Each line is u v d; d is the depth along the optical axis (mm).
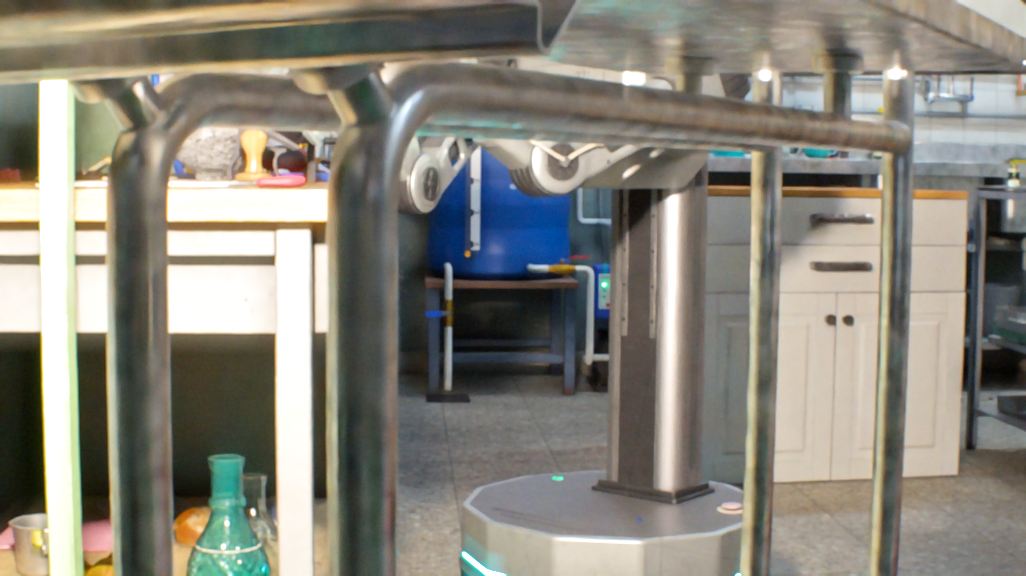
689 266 2437
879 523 1145
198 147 2035
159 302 570
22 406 2869
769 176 1180
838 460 3822
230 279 1658
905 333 1133
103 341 2889
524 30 433
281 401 1632
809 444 3813
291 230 1618
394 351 516
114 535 577
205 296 1658
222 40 495
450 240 5335
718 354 3759
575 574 2210
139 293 565
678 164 2296
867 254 3793
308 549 1646
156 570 575
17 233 1605
